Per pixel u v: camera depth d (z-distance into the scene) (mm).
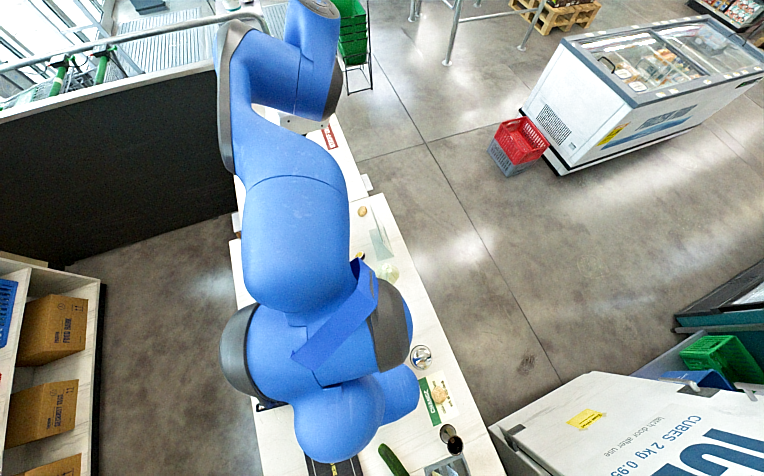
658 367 1462
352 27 2135
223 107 241
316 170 224
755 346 1387
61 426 1280
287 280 179
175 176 1536
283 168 212
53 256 1696
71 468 1222
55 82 1215
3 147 1030
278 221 188
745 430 648
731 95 2034
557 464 858
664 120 1957
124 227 1732
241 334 225
